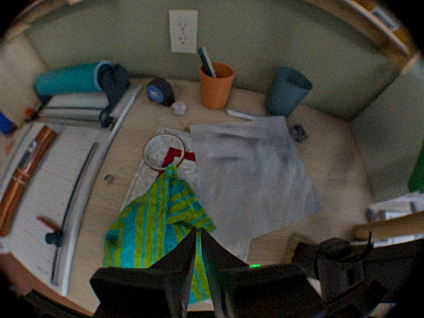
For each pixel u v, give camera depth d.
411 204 0.279
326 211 0.255
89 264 0.174
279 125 0.340
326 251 0.125
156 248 0.183
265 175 0.282
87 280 0.159
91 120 0.290
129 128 0.315
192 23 0.258
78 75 0.248
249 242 0.220
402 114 0.192
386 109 0.245
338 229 0.235
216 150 0.298
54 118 0.293
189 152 0.292
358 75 0.261
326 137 0.358
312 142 0.342
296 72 0.309
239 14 0.230
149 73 0.401
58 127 0.283
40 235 0.163
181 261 0.061
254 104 0.385
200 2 0.215
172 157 0.284
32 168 0.205
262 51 0.300
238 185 0.266
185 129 0.319
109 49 0.318
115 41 0.297
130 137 0.304
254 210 0.246
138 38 0.296
